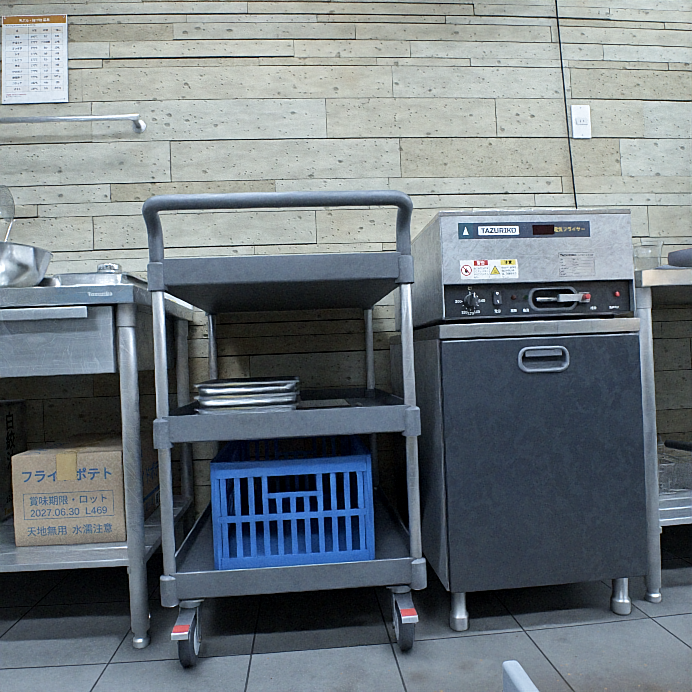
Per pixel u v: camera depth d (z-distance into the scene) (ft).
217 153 5.819
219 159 5.820
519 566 3.757
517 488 3.764
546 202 6.077
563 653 3.491
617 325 3.838
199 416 3.527
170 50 5.784
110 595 4.675
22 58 5.647
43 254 4.206
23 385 5.624
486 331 3.764
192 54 5.801
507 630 3.827
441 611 4.166
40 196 5.666
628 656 3.407
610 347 3.832
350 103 5.929
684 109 6.240
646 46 6.211
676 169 6.219
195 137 5.795
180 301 5.690
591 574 3.796
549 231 3.798
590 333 4.023
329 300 4.877
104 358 3.769
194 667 3.515
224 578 3.522
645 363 4.122
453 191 6.005
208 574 3.515
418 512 3.638
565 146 6.119
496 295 3.802
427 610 4.193
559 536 3.782
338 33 5.931
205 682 3.343
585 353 3.817
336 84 5.920
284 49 5.878
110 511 4.143
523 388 3.778
